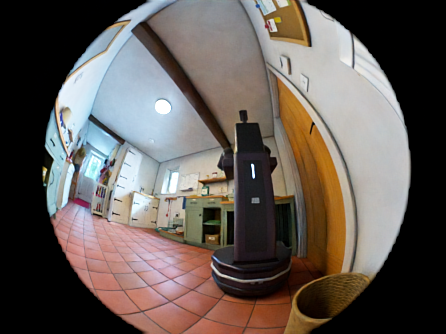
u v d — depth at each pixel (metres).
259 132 0.875
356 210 0.183
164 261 0.733
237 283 0.384
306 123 0.685
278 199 1.233
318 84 0.286
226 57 0.923
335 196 0.412
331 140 0.321
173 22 0.343
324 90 0.266
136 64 0.728
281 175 1.881
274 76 0.965
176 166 3.097
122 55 0.461
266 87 1.294
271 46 0.504
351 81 0.101
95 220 0.866
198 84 1.280
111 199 1.464
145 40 0.408
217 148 2.722
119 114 1.447
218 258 0.560
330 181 0.471
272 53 0.580
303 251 0.763
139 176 2.638
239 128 0.912
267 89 1.322
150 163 3.089
